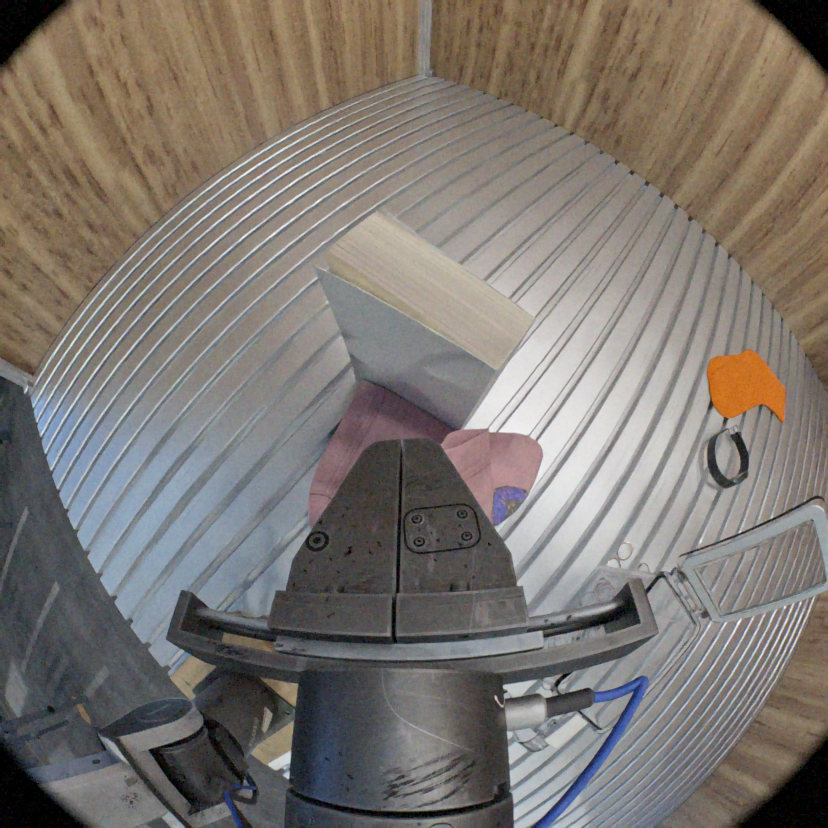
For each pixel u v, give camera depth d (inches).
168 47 7.47
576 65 13.93
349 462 12.48
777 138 6.86
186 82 10.47
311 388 13.35
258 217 16.10
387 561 4.02
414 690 2.26
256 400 13.20
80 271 13.67
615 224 16.97
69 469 12.18
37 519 36.69
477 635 3.04
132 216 14.72
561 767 8.44
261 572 11.77
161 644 10.05
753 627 9.64
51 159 7.04
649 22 7.07
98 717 25.44
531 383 13.98
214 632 3.78
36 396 13.19
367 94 20.55
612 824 6.01
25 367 12.77
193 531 11.67
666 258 15.85
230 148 16.98
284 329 14.08
